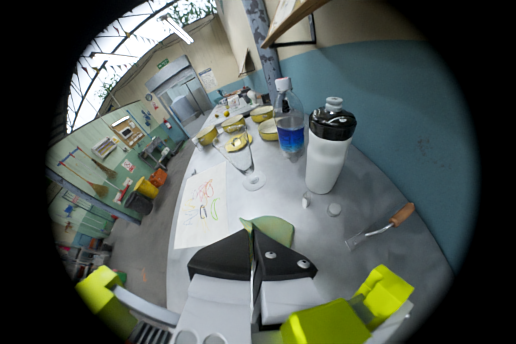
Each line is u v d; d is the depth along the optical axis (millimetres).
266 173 315
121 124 1336
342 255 144
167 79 1777
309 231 192
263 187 288
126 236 1349
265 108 595
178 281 167
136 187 1455
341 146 123
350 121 99
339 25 103
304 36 215
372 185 199
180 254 216
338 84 244
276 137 390
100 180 847
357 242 144
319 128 119
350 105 247
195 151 574
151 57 1215
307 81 376
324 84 299
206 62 1931
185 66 1704
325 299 106
